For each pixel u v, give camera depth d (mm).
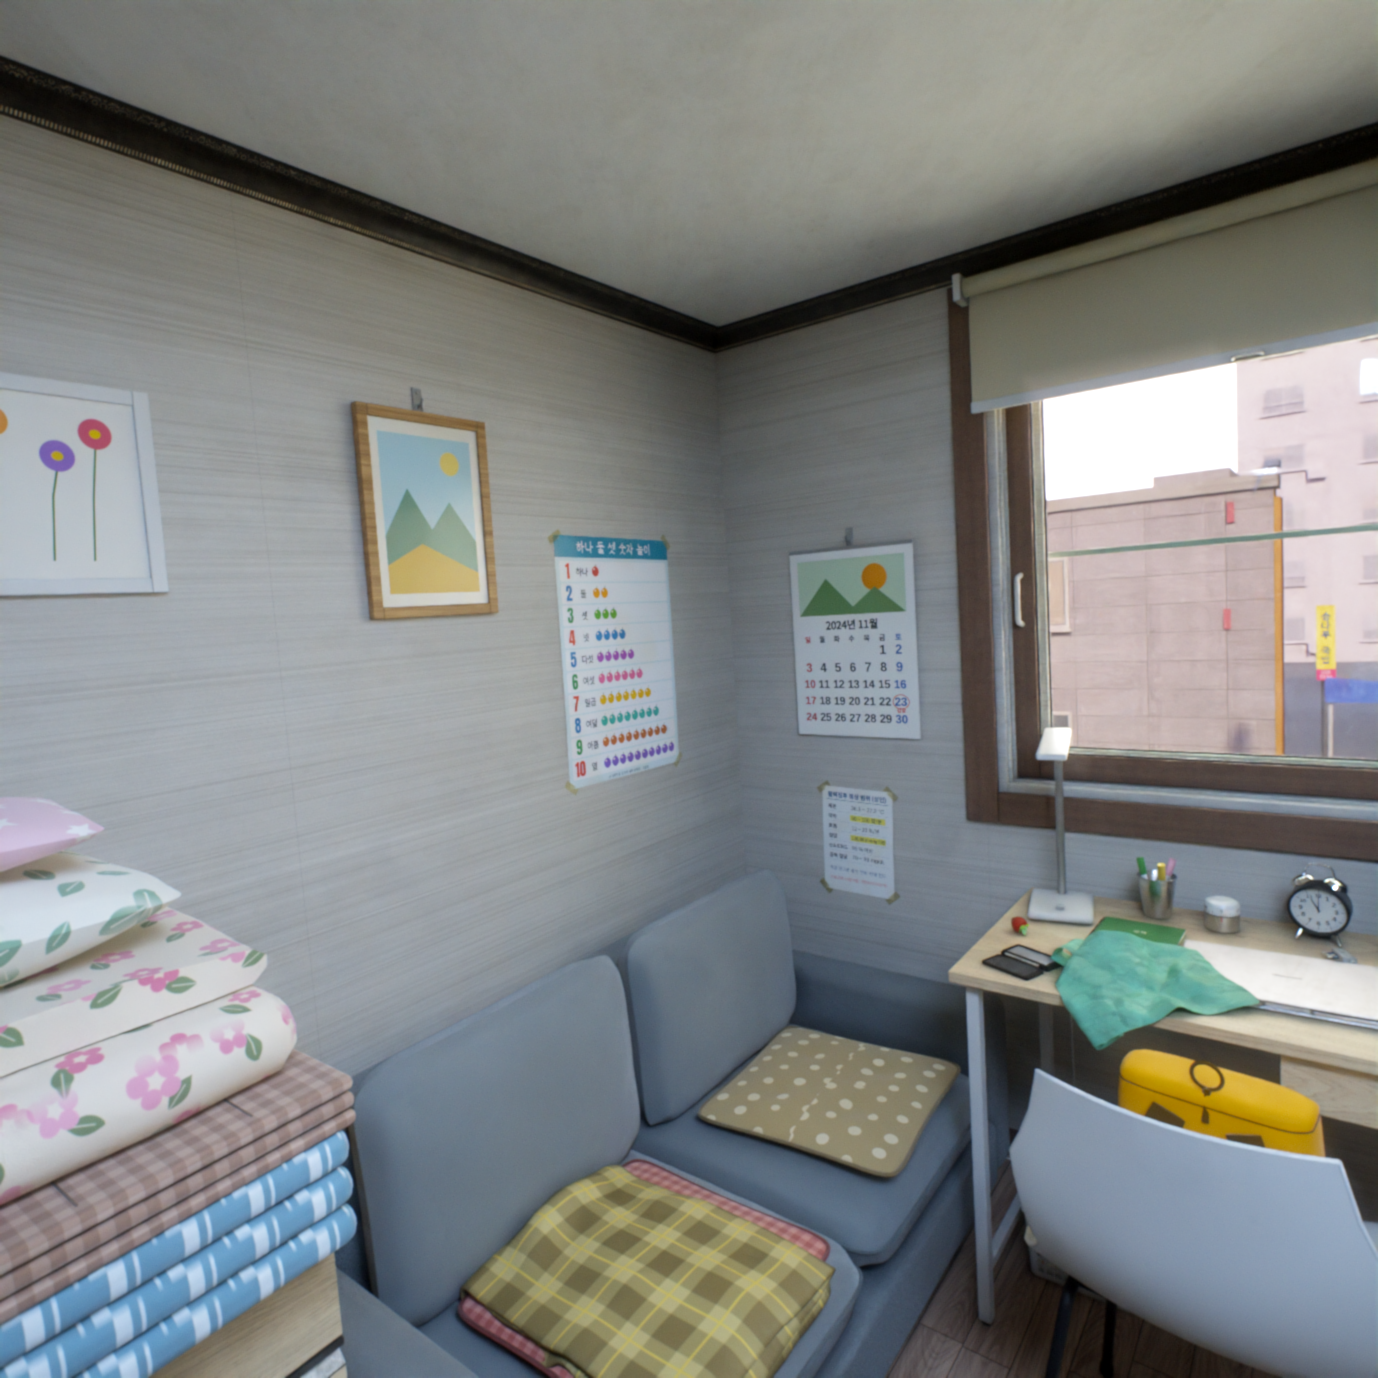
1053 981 1571
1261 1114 1153
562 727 2015
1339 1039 1316
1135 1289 1112
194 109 1274
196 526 1376
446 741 1756
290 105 1280
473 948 1810
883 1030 2125
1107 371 1851
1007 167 1611
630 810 2205
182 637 1359
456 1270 1353
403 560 1662
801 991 2262
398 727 1668
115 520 1273
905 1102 1755
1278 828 1766
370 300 1620
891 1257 1581
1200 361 1740
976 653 2108
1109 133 1513
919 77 1313
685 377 2389
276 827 1478
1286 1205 969
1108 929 1760
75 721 1245
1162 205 1769
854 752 2360
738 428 2477
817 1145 1654
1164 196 1750
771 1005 2076
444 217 1663
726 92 1319
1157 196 1754
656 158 1497
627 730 2192
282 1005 917
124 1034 834
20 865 906
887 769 2305
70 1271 711
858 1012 2163
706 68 1257
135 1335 752
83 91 1208
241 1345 925
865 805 2354
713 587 2494
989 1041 1970
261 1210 838
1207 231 1721
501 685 1870
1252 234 1675
